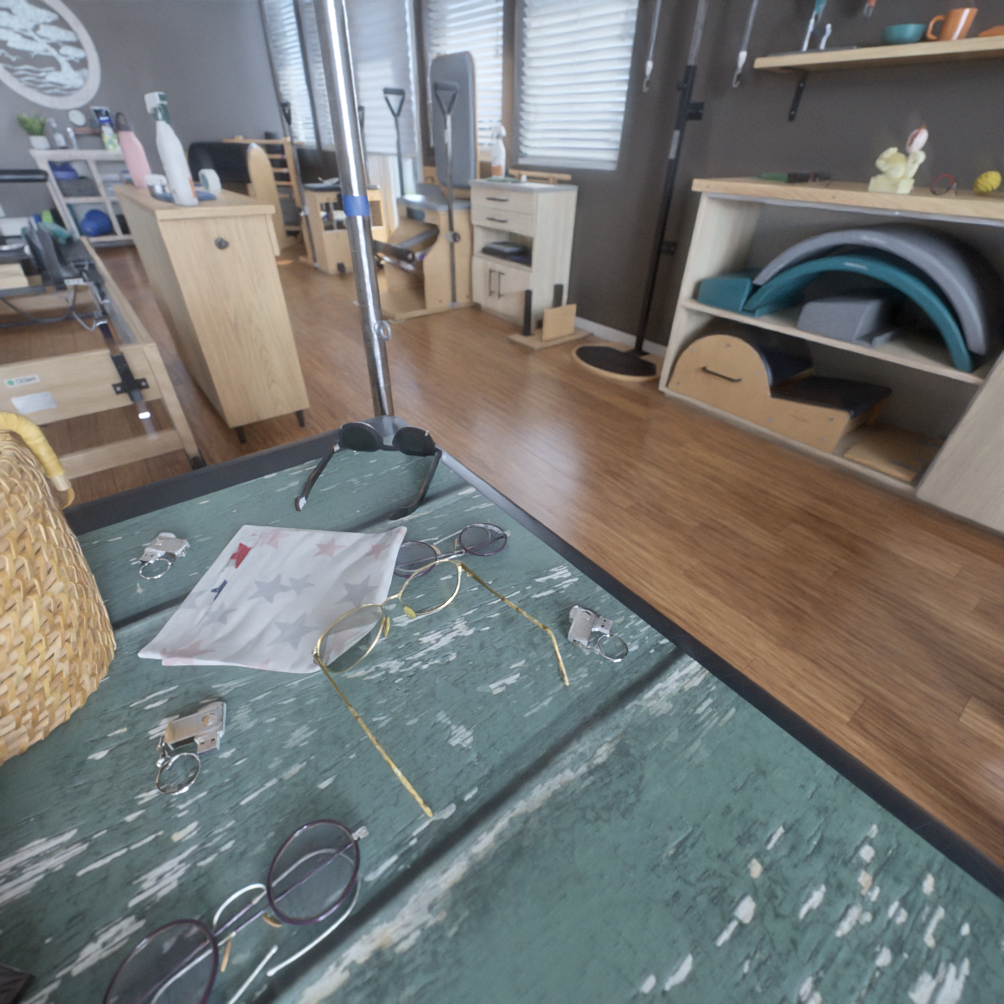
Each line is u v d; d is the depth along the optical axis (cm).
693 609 128.8
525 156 311.8
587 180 274.5
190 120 509.3
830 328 169.0
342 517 52.9
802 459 191.9
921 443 185.8
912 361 153.2
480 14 299.9
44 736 32.7
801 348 204.0
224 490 56.4
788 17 182.9
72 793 30.4
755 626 124.7
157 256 170.9
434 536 50.7
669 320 265.9
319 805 30.1
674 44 215.9
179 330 198.5
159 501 54.6
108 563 46.5
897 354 157.7
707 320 225.5
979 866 28.5
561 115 280.6
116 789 30.6
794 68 177.8
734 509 164.6
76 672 33.8
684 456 191.8
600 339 303.4
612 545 148.6
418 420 211.5
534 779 31.6
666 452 194.0
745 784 31.6
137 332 159.2
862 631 124.1
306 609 42.0
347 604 42.5
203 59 494.0
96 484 168.4
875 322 170.1
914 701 108.6
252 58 516.1
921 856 28.6
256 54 516.5
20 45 420.6
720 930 25.7
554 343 290.2
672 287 257.7
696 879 27.5
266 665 36.9
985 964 24.9
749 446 199.3
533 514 160.1
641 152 244.8
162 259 164.0
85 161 474.7
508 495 168.3
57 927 25.3
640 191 252.5
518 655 39.2
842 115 180.9
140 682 36.6
